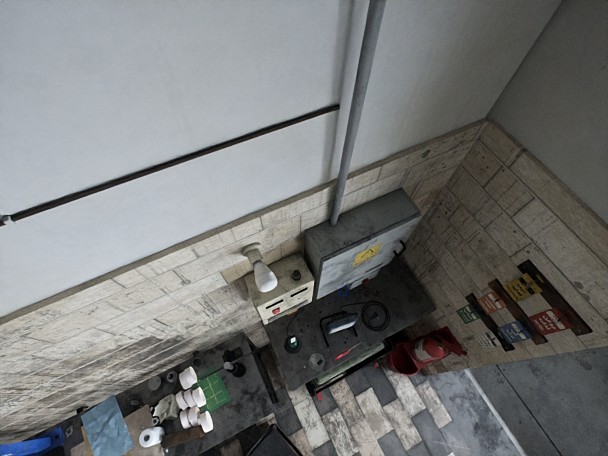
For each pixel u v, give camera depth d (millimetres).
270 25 470
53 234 602
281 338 1735
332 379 2398
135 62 425
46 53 371
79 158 501
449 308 1726
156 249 800
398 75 690
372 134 830
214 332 1566
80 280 758
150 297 952
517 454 2171
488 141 1084
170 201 681
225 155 645
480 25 680
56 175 506
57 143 465
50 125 439
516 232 1127
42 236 594
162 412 1484
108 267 768
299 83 583
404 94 755
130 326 1054
